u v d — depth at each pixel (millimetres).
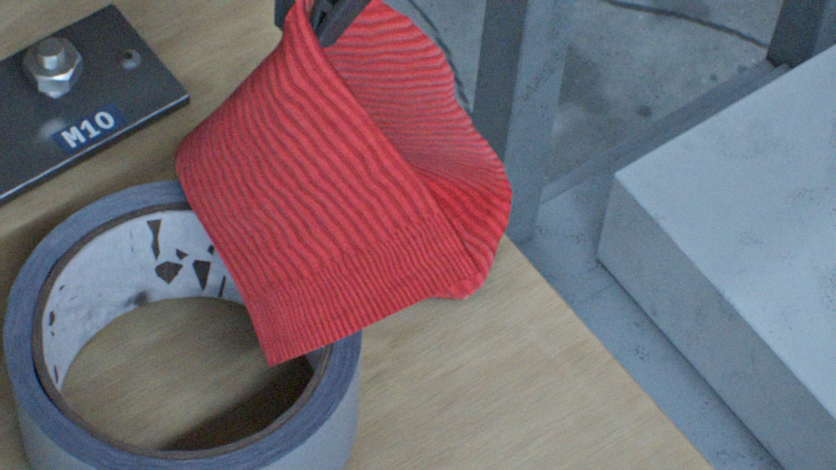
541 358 709
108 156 743
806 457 1372
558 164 1792
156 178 739
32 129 741
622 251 1447
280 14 602
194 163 651
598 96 1830
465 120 676
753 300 1356
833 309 1355
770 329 1346
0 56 763
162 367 701
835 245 1380
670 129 1561
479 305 719
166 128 750
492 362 707
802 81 1447
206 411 694
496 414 698
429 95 655
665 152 1412
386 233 625
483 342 711
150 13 776
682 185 1399
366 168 615
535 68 1312
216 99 758
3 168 732
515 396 701
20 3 776
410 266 627
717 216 1388
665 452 693
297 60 598
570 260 1485
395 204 619
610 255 1465
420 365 706
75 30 763
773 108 1434
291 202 631
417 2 1874
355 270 634
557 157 1796
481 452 690
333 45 607
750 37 1870
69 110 745
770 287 1362
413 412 697
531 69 1309
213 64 765
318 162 617
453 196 728
